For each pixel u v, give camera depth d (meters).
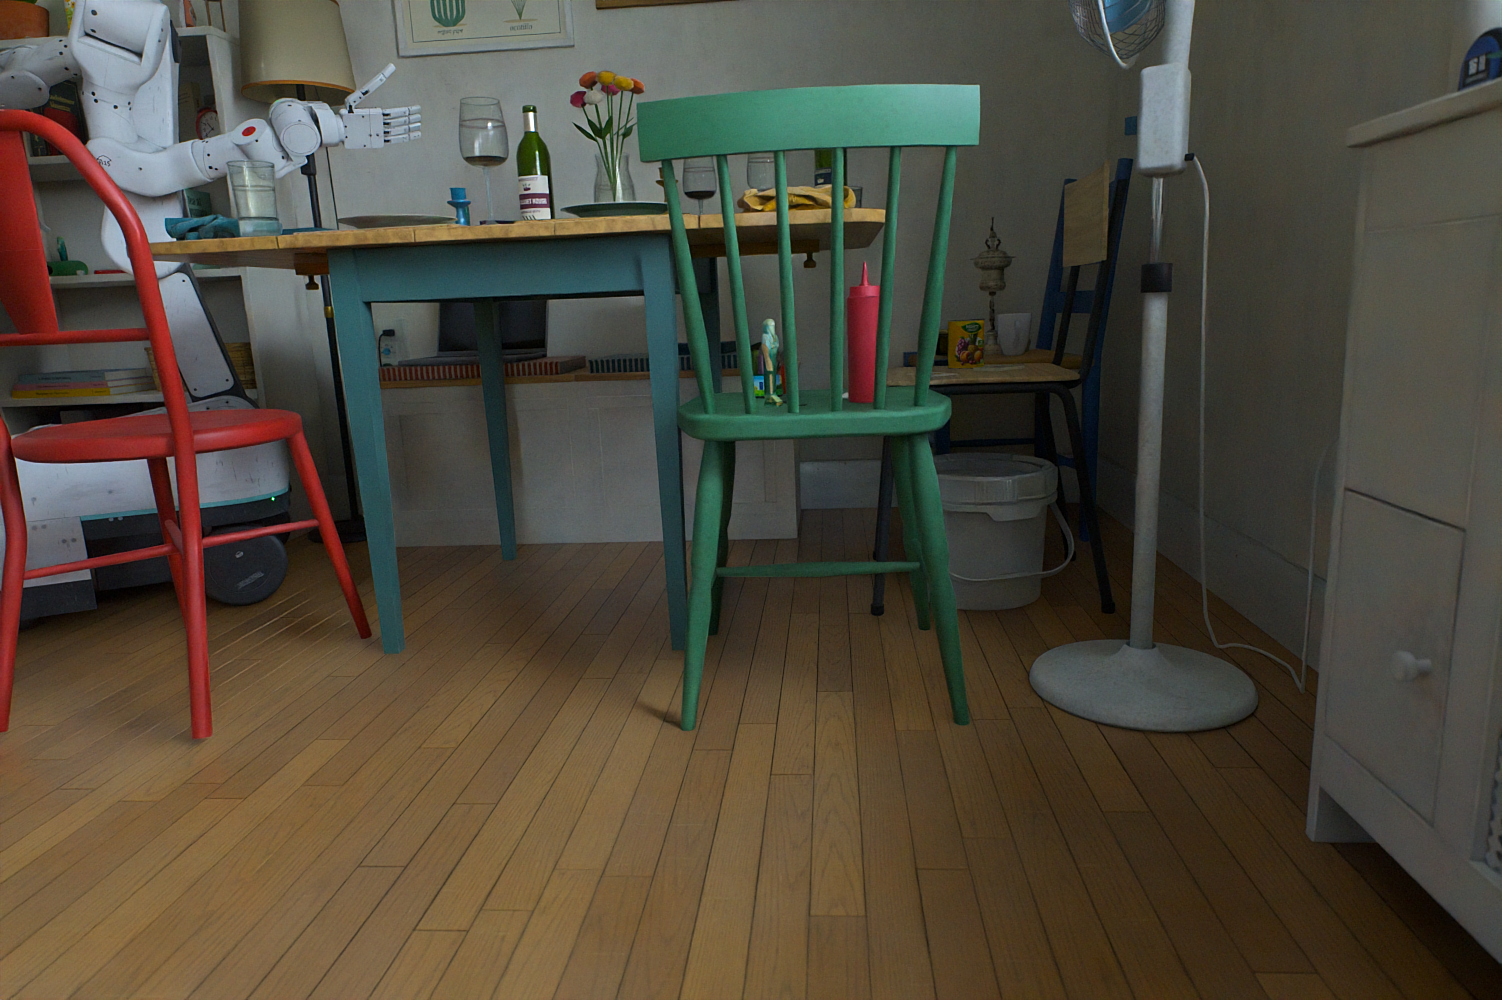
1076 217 1.980
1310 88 1.510
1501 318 0.738
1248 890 0.977
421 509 2.582
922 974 0.875
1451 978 0.843
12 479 1.463
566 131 2.709
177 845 1.146
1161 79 1.282
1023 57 2.580
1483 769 0.776
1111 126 2.565
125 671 1.741
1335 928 0.914
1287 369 1.609
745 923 0.957
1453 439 0.799
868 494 2.847
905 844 1.084
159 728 1.484
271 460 2.123
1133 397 2.434
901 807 1.164
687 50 2.641
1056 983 0.856
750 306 2.770
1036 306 2.709
